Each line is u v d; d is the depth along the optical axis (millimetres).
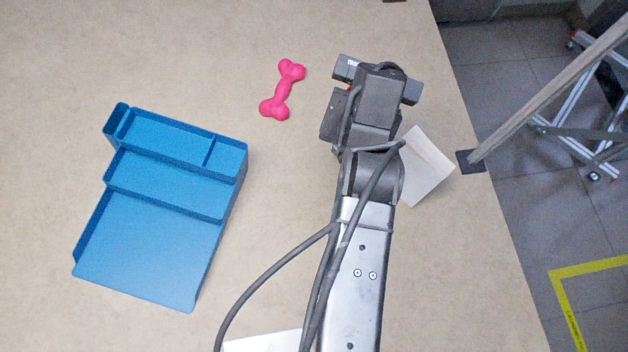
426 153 815
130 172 862
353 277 414
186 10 1086
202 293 838
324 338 390
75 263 829
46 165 893
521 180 1928
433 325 870
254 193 927
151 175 865
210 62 1037
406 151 823
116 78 989
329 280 347
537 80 2157
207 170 820
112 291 819
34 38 1002
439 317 878
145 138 856
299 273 876
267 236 896
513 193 1898
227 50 1056
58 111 941
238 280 855
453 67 2120
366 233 426
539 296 1736
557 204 1905
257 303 844
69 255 833
